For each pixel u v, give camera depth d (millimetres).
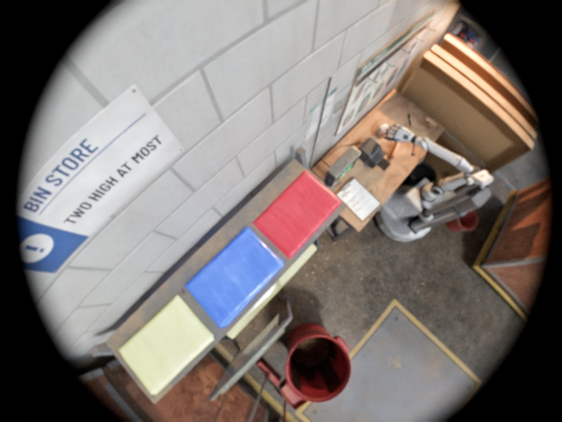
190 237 1109
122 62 358
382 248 2672
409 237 2445
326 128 1528
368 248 2672
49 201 410
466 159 2368
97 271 708
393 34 1196
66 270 582
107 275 772
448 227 2717
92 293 764
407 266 2614
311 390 1819
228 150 826
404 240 2543
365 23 882
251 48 562
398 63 1649
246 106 724
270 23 545
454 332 2401
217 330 1024
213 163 812
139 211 681
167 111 511
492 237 2501
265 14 512
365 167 1944
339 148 1996
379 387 2259
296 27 622
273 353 2366
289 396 2240
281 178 1228
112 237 659
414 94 2306
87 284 706
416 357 2338
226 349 2373
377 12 882
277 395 2246
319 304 2505
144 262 922
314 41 736
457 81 1779
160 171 634
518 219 2245
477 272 2584
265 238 1141
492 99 1840
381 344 2384
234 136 793
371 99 1817
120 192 563
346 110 1516
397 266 2615
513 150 1864
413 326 2431
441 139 2447
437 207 1840
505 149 1929
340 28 784
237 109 705
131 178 562
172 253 1077
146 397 1193
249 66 606
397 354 2352
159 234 869
